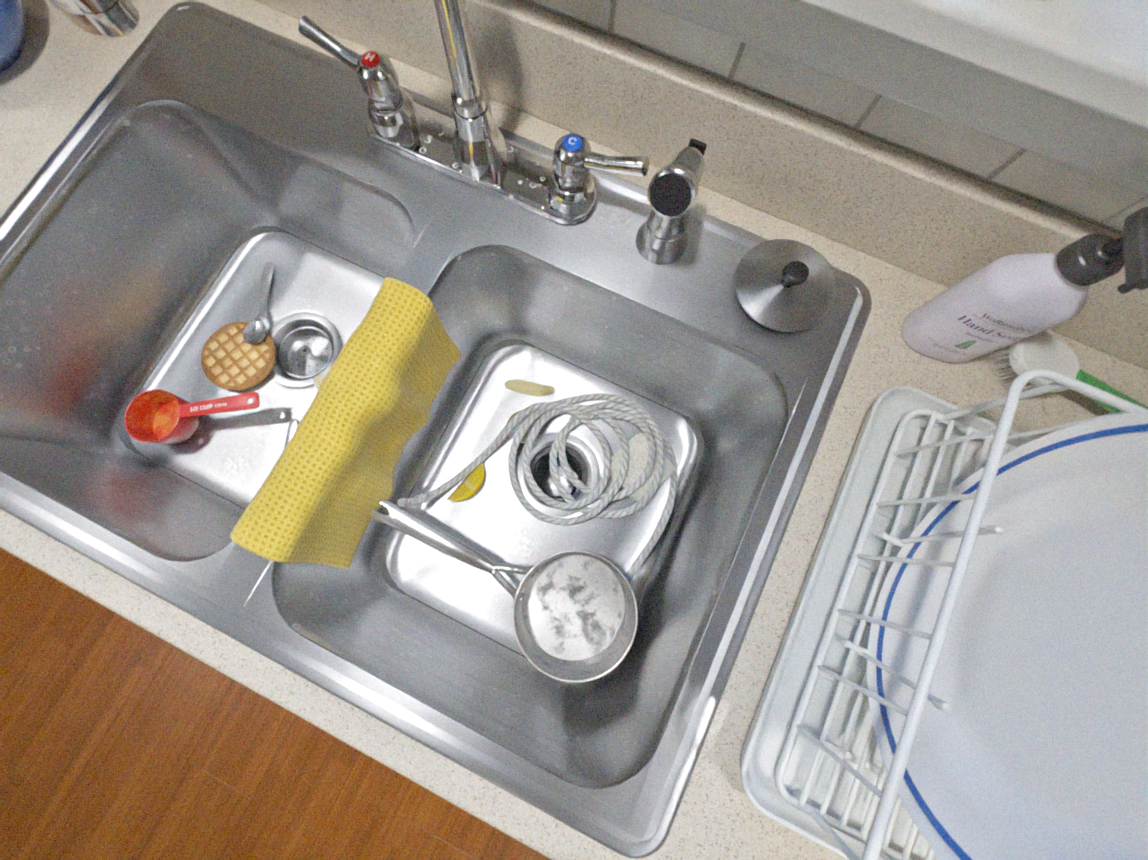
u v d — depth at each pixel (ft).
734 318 1.525
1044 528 0.981
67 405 1.913
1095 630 0.824
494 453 2.111
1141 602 0.784
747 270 1.507
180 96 1.698
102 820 3.896
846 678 1.213
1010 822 0.787
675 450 2.109
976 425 1.402
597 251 1.573
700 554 1.615
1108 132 1.020
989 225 1.299
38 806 3.917
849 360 1.491
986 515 1.074
